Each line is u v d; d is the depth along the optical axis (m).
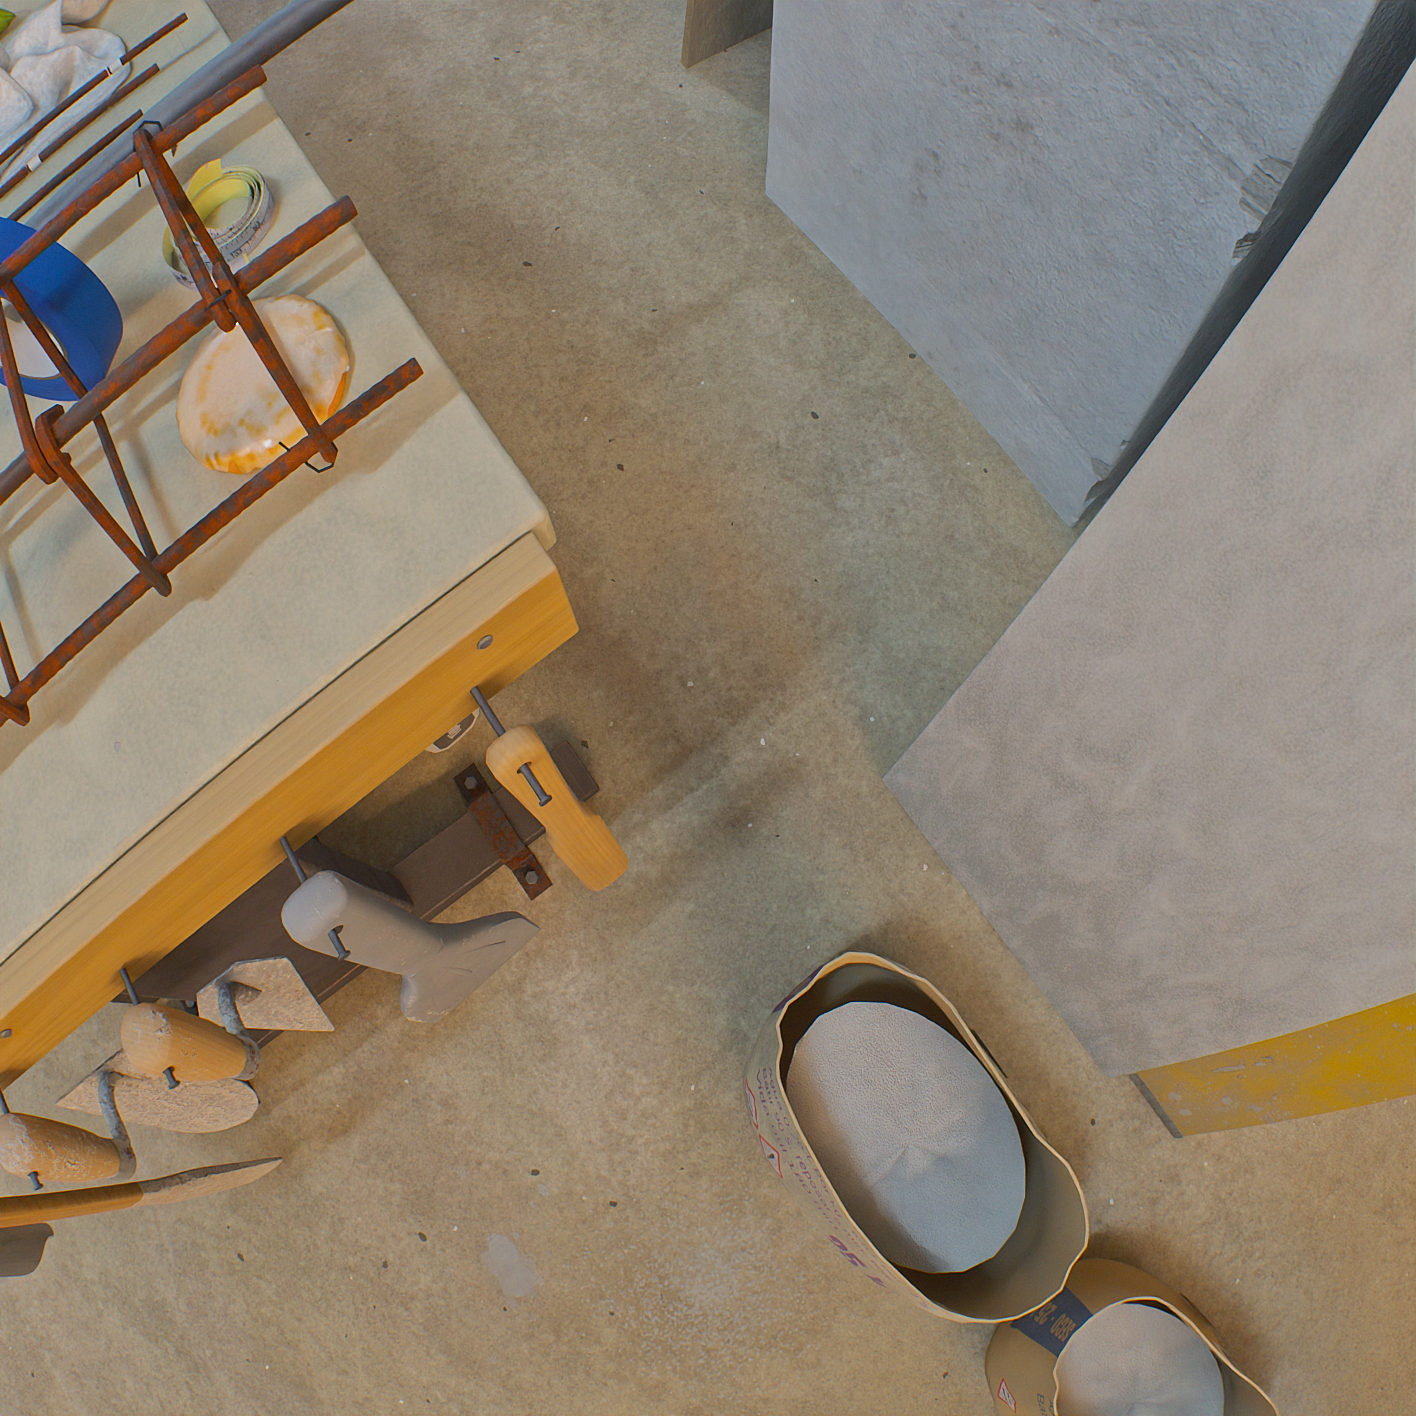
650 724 1.111
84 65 0.503
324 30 1.481
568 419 1.227
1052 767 0.827
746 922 1.046
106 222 0.478
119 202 0.482
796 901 1.053
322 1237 0.921
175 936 0.419
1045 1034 1.007
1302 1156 0.948
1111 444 1.023
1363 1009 0.619
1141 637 0.671
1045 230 0.912
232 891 0.429
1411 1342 0.846
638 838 1.073
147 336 0.450
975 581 1.166
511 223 1.325
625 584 1.161
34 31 0.501
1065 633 0.738
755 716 1.115
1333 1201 0.926
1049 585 0.728
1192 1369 0.777
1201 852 0.713
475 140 1.378
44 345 0.360
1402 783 0.521
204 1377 0.845
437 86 1.420
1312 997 0.665
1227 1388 0.805
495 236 1.318
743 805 1.085
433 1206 0.941
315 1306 0.892
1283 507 0.522
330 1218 0.929
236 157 0.489
